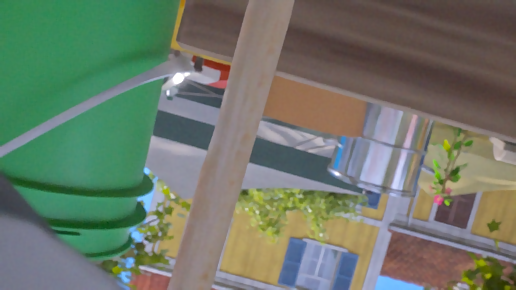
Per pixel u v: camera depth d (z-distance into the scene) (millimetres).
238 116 162
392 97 192
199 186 165
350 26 191
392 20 191
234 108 162
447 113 192
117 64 585
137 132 615
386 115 3452
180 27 194
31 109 566
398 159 3475
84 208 594
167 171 9964
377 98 192
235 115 162
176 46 3440
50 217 582
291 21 191
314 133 11813
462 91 192
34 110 566
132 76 596
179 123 8776
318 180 8807
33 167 572
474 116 192
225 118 163
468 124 192
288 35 192
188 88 11784
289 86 577
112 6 574
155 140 9135
